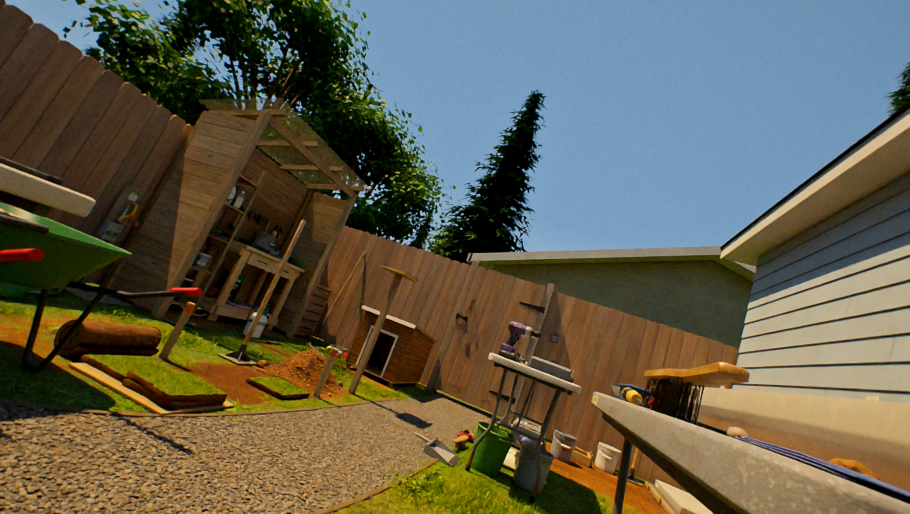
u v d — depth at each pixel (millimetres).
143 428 1492
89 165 3269
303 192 5481
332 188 5410
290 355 3876
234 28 10232
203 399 1828
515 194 26168
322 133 10385
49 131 3005
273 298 5213
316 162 4503
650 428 494
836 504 212
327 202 5485
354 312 5662
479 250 25185
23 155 2919
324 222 5393
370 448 2175
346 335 5582
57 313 2485
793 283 3701
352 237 6058
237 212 4289
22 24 2751
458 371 4960
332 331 5652
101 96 3220
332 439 2092
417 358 4698
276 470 1543
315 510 1360
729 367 400
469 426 3762
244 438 1713
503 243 24564
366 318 4509
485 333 5026
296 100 12836
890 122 2574
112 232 3280
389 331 4395
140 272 3453
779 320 3746
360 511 1459
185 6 9385
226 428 1744
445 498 1862
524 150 26492
